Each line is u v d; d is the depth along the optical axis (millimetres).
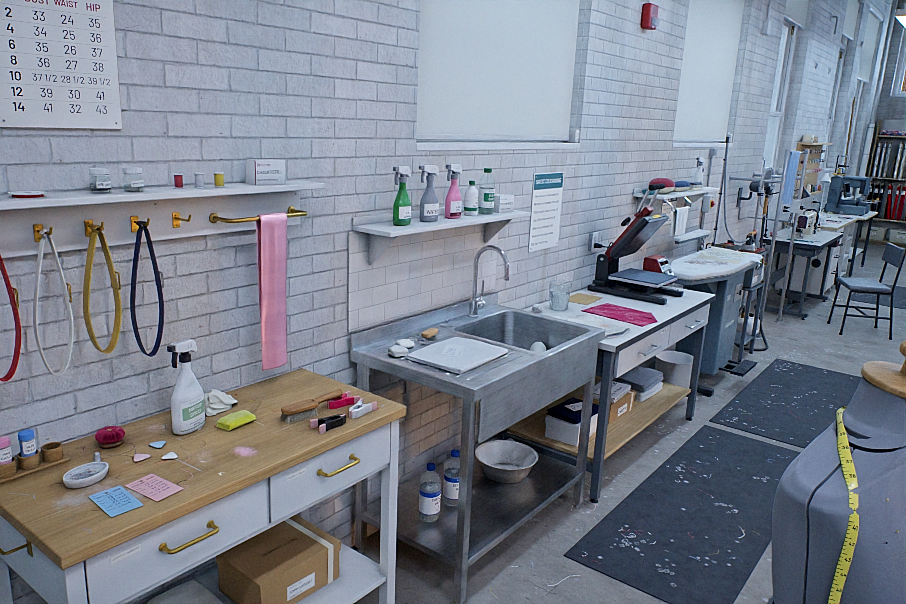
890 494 991
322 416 2162
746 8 5822
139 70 1897
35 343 1817
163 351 2113
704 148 5540
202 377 2240
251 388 2355
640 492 3534
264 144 2260
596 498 3409
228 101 2128
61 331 1863
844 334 6522
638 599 2741
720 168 5947
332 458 2064
